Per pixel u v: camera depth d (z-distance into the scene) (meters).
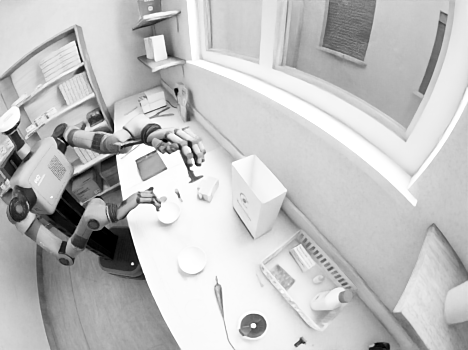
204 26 0.610
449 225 0.151
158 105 1.174
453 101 0.115
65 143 0.577
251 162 0.516
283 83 0.452
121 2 0.766
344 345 0.316
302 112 0.374
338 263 0.463
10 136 0.264
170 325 0.381
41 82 0.735
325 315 0.384
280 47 0.403
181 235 0.578
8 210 0.248
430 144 0.188
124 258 1.100
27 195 0.341
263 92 0.444
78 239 0.475
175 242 0.560
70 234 0.716
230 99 0.637
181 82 1.050
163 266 0.502
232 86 0.583
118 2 0.750
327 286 0.453
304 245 0.530
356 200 0.350
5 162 0.294
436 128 0.166
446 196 0.153
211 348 0.345
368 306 0.379
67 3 0.433
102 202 0.495
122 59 1.178
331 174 0.391
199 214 0.634
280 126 0.477
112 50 1.056
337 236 0.451
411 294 0.121
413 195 0.217
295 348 0.337
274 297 0.447
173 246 0.550
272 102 0.423
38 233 0.365
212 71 0.600
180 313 0.409
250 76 0.545
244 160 0.493
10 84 0.444
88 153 1.372
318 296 0.406
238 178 0.469
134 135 0.405
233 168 0.473
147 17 0.531
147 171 0.763
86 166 1.378
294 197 0.568
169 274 0.486
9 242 0.665
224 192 0.700
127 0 0.783
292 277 0.482
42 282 0.930
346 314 0.384
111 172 1.641
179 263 0.481
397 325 0.269
